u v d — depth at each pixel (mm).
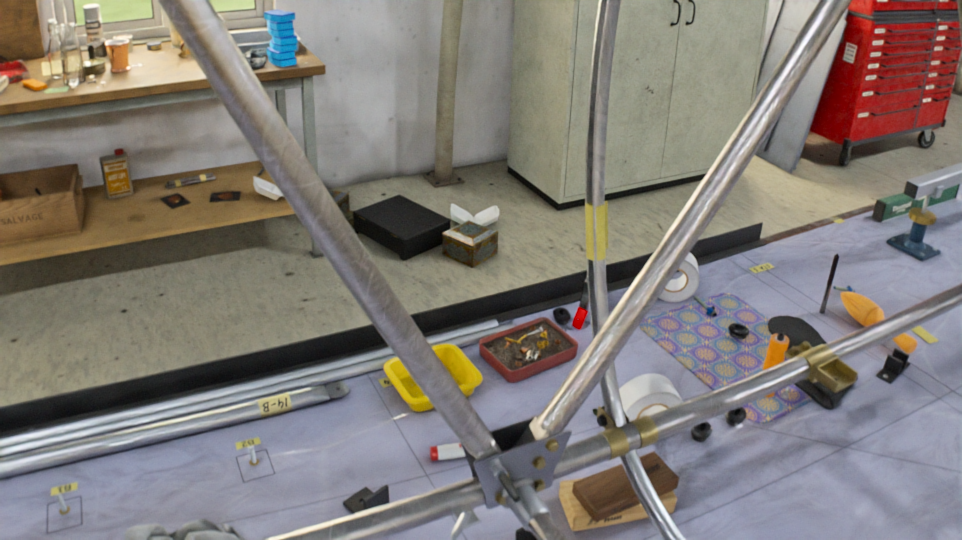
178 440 824
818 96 3864
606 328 588
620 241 3176
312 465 812
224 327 2429
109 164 2729
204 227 2636
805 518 766
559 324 1110
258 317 2501
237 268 2789
